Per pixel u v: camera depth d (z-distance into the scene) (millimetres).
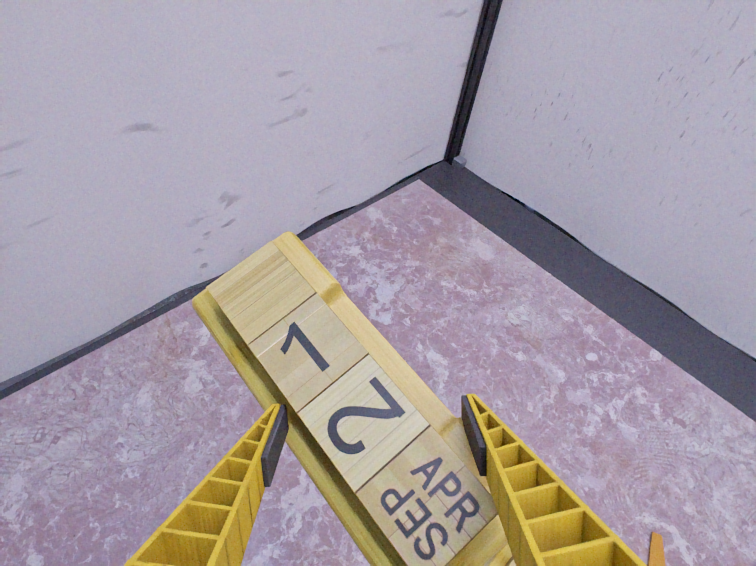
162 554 112
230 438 520
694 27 552
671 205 661
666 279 720
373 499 147
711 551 498
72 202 460
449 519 143
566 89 698
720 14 528
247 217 642
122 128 454
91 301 546
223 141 537
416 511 145
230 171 571
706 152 600
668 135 622
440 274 714
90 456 493
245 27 474
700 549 499
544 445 555
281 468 506
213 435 520
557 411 586
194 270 635
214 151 536
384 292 679
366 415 159
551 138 753
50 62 378
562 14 650
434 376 599
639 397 611
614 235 744
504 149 821
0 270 453
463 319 663
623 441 569
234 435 523
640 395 614
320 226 755
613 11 607
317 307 179
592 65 656
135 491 476
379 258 721
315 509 483
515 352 636
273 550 455
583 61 662
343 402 162
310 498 489
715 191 615
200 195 560
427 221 788
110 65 413
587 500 519
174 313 617
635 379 629
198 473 493
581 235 793
